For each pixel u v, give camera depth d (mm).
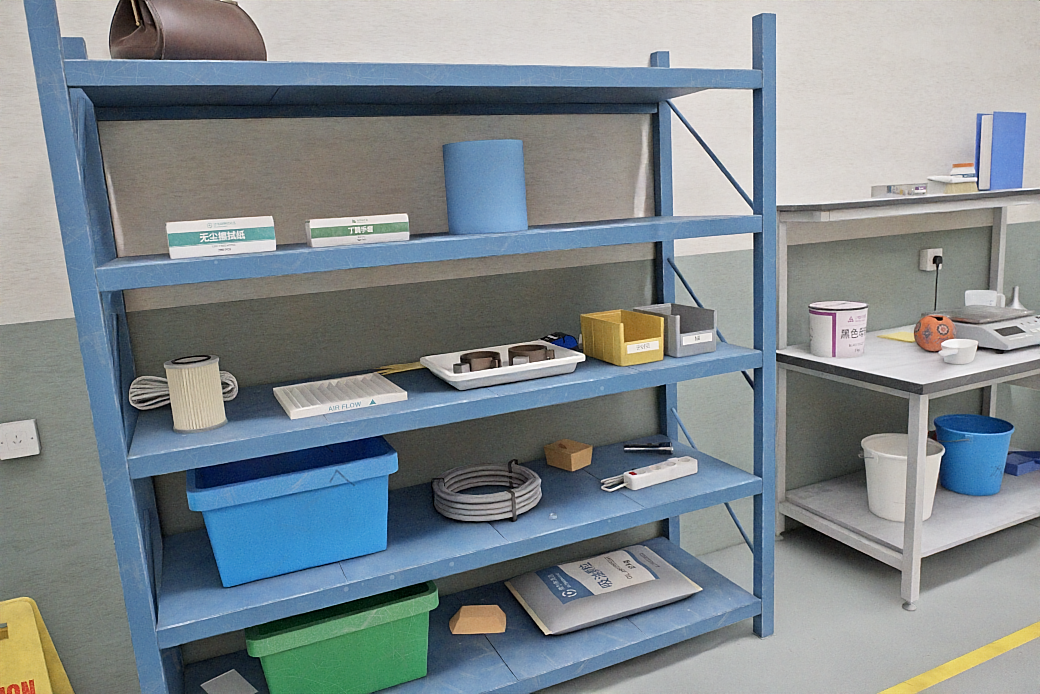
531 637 2229
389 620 1947
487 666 2101
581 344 2386
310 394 1941
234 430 1706
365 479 1869
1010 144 3065
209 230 1654
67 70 1410
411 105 2193
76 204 1446
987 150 3010
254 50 1700
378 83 1648
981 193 2889
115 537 1562
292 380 2195
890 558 2525
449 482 2259
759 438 2269
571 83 1835
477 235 1865
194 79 1501
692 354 2200
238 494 1725
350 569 1855
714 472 2349
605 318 2327
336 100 2036
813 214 2616
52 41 1390
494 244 1815
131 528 1572
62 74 1405
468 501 2053
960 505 2825
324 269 1660
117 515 1558
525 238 1846
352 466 1826
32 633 1659
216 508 1733
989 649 2246
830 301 2833
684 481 2291
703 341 2205
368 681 1996
